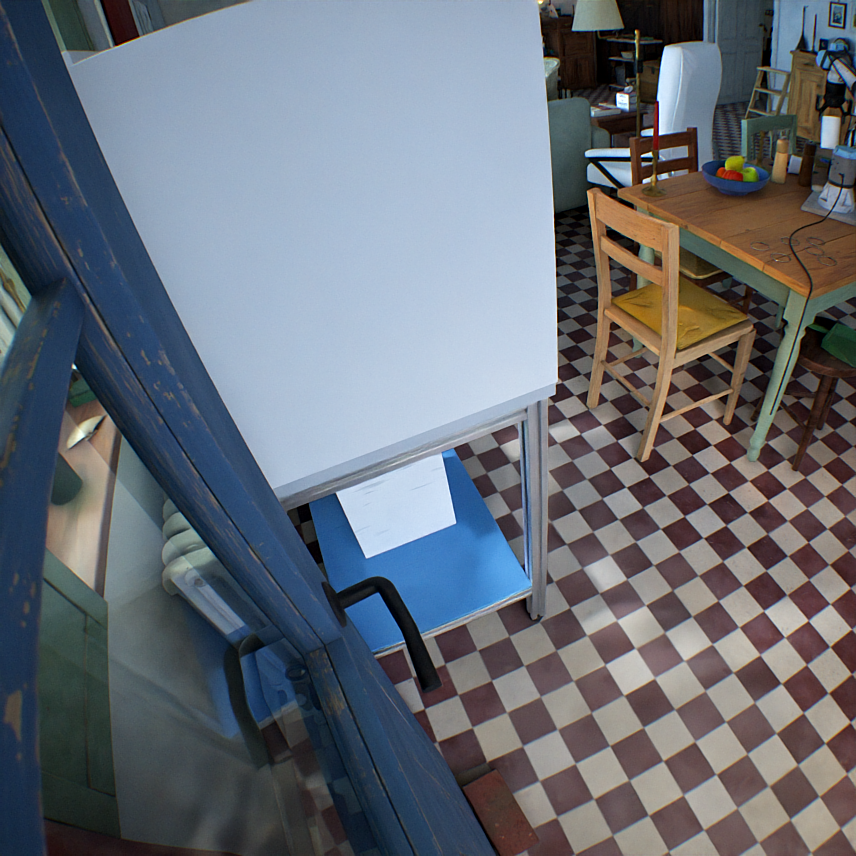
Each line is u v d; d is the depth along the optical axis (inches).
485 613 51.28
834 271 46.05
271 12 16.04
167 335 9.84
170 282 21.30
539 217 25.31
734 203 60.70
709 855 35.71
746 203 60.36
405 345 27.59
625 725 46.65
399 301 25.83
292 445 29.21
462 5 17.84
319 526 61.12
